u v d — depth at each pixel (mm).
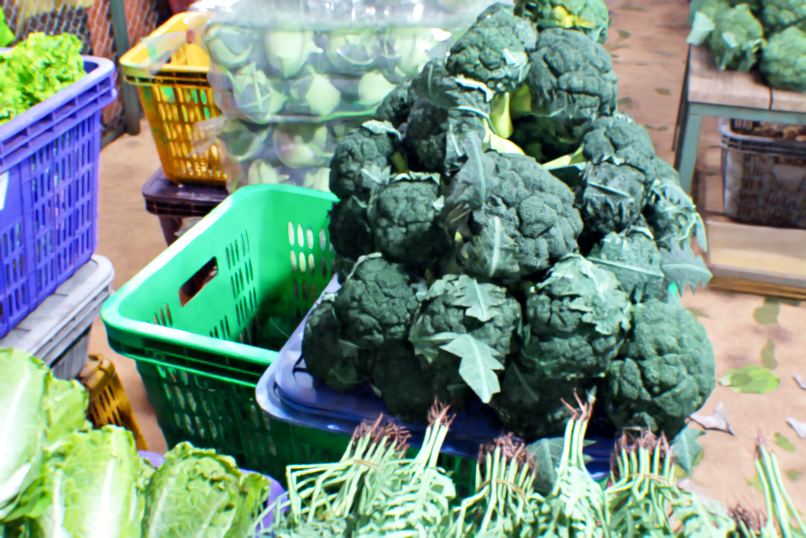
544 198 927
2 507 769
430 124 1024
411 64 1603
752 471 2067
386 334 970
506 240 913
